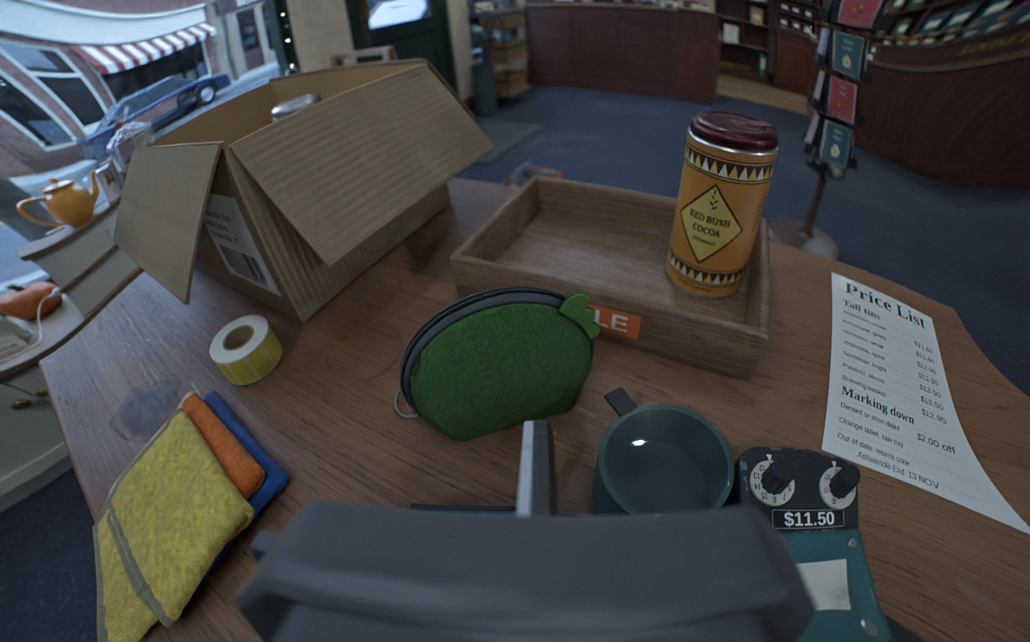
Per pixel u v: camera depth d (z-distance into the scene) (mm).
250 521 199
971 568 145
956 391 219
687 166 280
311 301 347
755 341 242
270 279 324
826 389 251
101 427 259
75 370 316
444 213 474
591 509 213
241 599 60
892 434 209
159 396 287
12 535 872
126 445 247
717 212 273
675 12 3143
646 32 3410
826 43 1097
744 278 339
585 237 402
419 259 406
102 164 1063
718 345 258
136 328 362
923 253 1650
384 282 381
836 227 1848
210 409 259
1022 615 136
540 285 299
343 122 302
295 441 256
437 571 62
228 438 236
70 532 860
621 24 3470
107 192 1001
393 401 278
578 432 250
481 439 251
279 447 252
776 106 3667
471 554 66
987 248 1659
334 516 73
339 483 232
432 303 353
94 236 986
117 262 1106
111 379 304
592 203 413
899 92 2318
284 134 267
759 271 291
